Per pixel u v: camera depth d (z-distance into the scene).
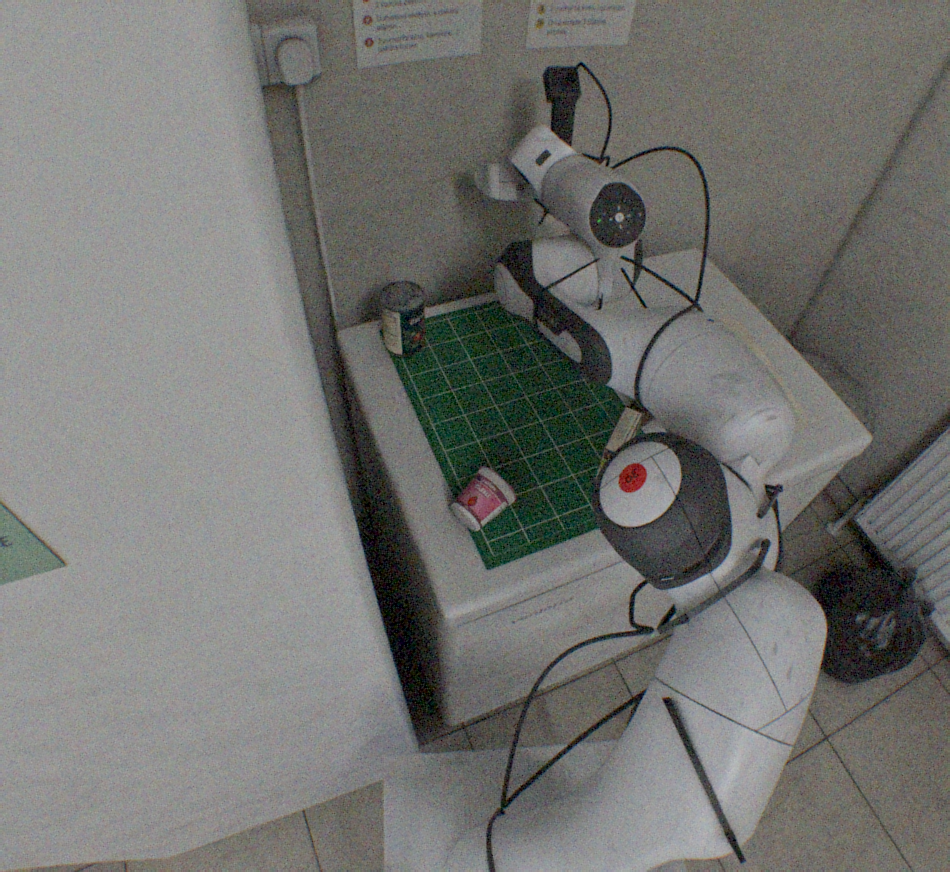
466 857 0.384
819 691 1.464
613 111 0.943
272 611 0.379
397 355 0.939
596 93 0.904
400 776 0.728
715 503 0.407
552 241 0.715
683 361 0.516
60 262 0.154
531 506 0.794
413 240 0.999
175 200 0.157
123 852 0.874
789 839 1.250
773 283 1.548
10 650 0.292
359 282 1.022
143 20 0.120
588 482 0.821
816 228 1.428
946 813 1.285
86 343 0.178
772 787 0.364
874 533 1.558
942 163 1.209
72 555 0.254
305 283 0.977
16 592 0.257
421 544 0.758
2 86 0.117
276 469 0.269
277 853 1.194
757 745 0.355
